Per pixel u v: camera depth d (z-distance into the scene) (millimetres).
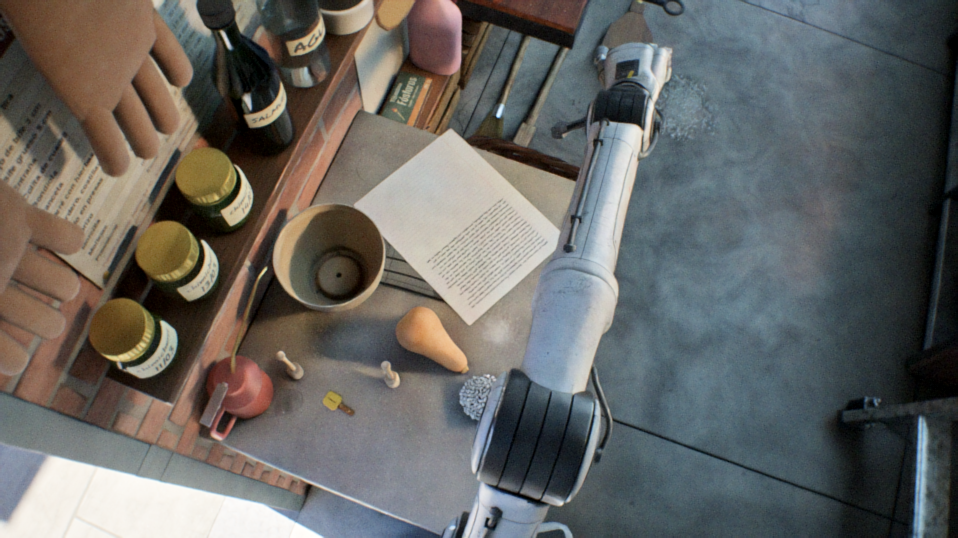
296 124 845
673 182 2238
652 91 988
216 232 795
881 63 2433
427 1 1231
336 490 1031
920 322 2107
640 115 873
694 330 2076
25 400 630
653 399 2004
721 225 2193
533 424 638
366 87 1254
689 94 2351
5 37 466
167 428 954
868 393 2027
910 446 1977
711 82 2373
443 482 1040
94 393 749
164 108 591
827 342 2076
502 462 640
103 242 667
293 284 1084
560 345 681
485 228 1175
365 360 1098
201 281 727
